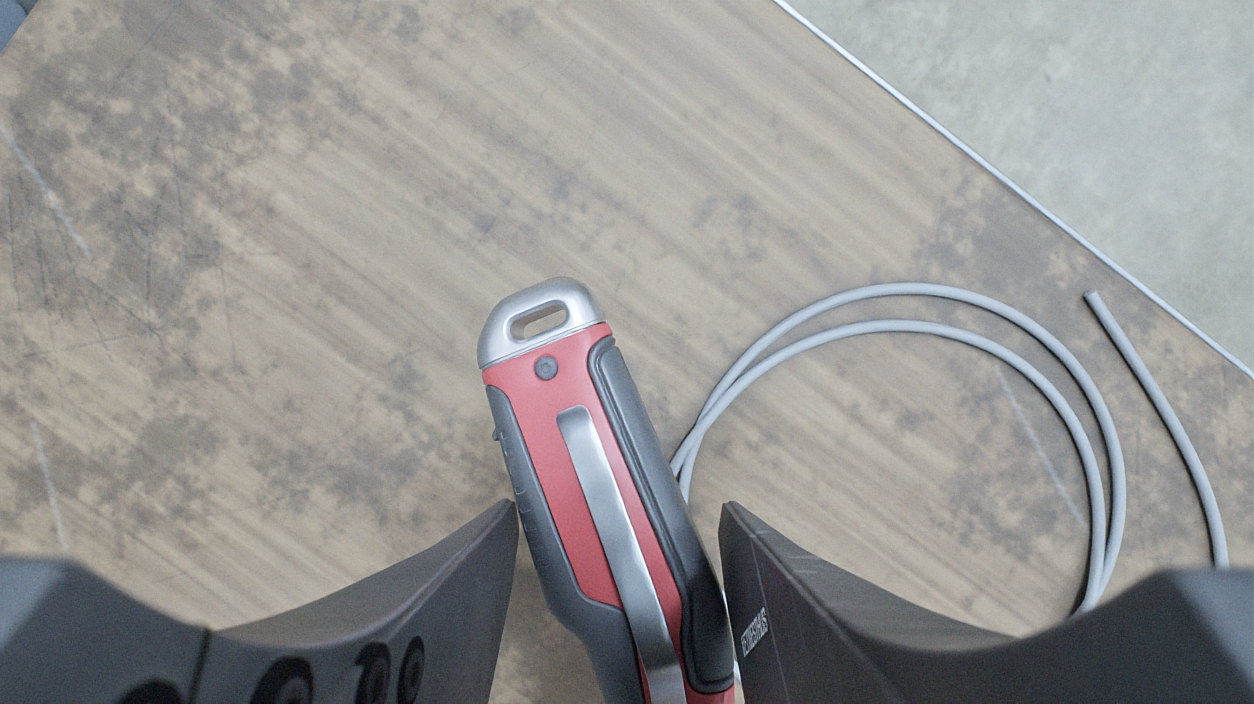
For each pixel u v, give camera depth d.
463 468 0.236
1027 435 0.243
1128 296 0.242
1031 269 0.240
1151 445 0.245
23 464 0.231
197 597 0.235
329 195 0.230
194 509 0.234
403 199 0.231
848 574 0.092
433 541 0.237
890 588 0.244
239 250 0.230
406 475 0.236
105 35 0.225
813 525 0.242
